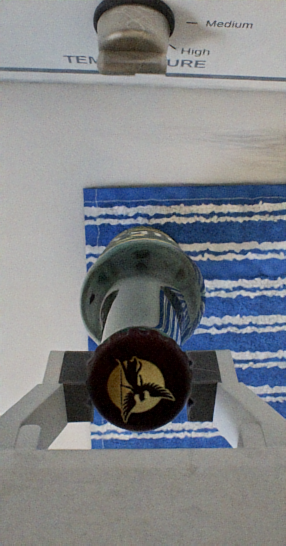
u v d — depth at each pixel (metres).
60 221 0.360
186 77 0.323
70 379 0.149
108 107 0.347
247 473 0.110
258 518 0.101
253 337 0.371
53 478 0.109
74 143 0.351
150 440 0.384
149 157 0.353
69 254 0.364
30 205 0.358
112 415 0.137
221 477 0.109
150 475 0.110
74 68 0.317
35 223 0.360
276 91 0.346
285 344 0.372
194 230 0.358
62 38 0.285
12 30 0.279
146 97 0.346
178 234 0.358
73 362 0.155
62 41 0.288
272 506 0.104
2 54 0.303
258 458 0.114
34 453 0.116
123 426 0.138
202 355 0.158
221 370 0.152
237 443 0.135
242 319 0.369
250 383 0.377
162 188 0.353
